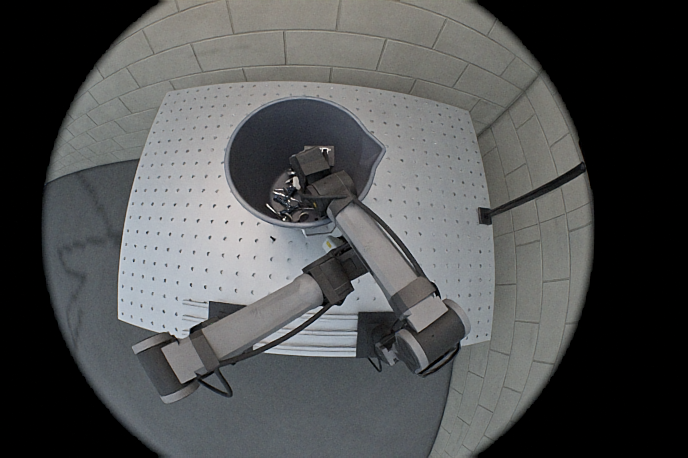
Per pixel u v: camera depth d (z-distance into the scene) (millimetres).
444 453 1034
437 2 470
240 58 844
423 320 253
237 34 707
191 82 945
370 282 688
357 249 333
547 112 624
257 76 970
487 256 720
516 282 963
